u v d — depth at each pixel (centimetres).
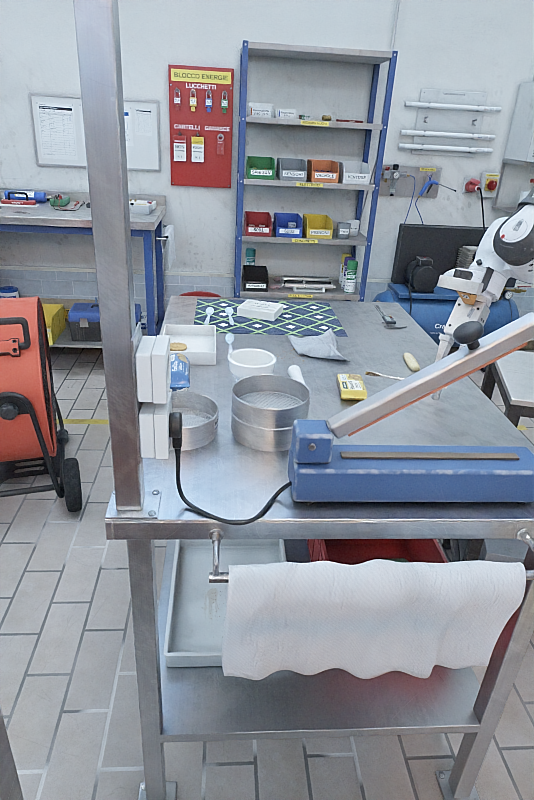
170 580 149.8
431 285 345.1
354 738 142.2
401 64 320.8
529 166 350.7
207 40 309.4
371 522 87.5
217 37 309.0
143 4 300.1
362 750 139.5
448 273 124.9
